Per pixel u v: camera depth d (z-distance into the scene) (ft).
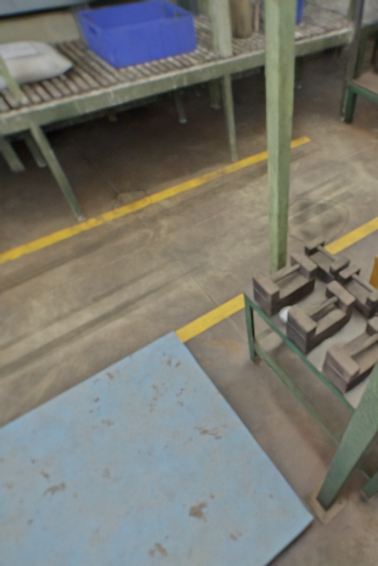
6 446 4.029
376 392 1.737
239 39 7.129
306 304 3.852
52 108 5.421
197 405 4.379
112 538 3.538
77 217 6.713
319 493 3.750
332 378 3.269
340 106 9.322
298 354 3.578
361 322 3.730
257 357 5.125
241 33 7.038
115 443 4.082
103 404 4.353
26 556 3.432
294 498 3.798
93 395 4.418
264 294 3.548
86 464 3.940
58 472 3.883
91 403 4.357
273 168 4.171
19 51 5.452
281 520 3.673
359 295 3.725
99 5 7.821
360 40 8.321
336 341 3.581
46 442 4.068
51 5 6.749
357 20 7.706
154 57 6.250
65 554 3.450
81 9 7.087
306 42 7.410
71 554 3.452
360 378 3.211
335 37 7.773
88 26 5.987
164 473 3.908
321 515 3.943
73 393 4.427
